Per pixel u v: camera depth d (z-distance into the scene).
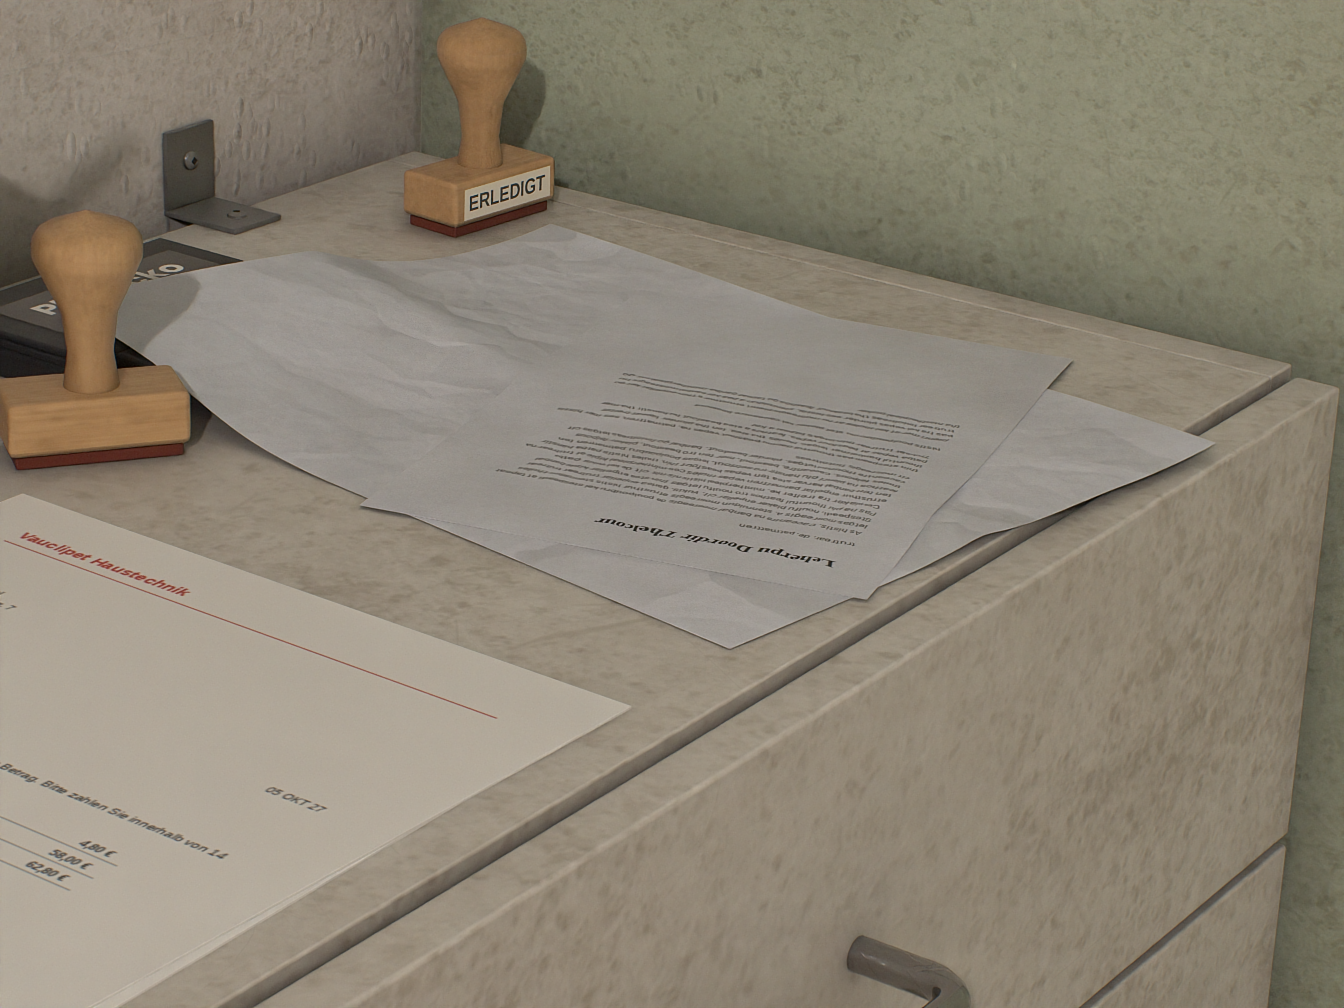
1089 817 0.989
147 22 1.150
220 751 0.793
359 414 1.000
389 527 0.927
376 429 0.992
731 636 0.867
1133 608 0.978
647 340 1.075
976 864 0.933
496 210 1.178
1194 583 1.011
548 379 1.031
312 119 1.235
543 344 1.065
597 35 1.227
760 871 0.830
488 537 0.922
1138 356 1.081
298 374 1.014
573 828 0.774
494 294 1.109
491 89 1.164
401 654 0.847
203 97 1.183
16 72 1.104
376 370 1.027
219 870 0.739
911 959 0.874
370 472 0.963
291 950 0.712
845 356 1.067
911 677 0.872
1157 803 1.029
